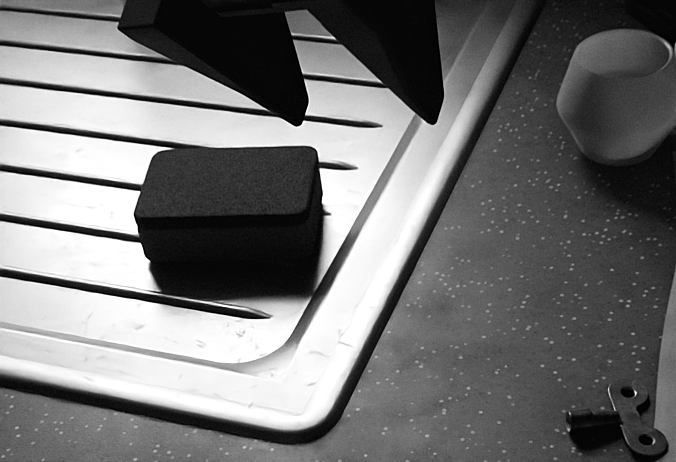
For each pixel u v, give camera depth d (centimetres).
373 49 41.2
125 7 45.8
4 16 92.6
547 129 75.6
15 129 81.9
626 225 68.7
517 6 85.4
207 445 60.2
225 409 61.2
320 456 59.0
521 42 82.3
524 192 71.6
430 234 69.7
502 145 74.9
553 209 70.3
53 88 84.8
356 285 66.9
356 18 39.4
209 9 46.1
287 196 68.3
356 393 61.7
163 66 85.6
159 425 61.4
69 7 92.7
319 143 77.5
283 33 48.8
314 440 59.8
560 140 74.7
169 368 63.8
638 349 62.0
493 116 77.1
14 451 61.1
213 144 78.3
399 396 61.3
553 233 68.8
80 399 63.0
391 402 61.0
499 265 67.4
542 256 67.5
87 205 75.3
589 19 84.0
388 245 69.0
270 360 63.7
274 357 64.0
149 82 84.4
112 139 79.9
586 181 71.8
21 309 69.1
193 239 68.9
